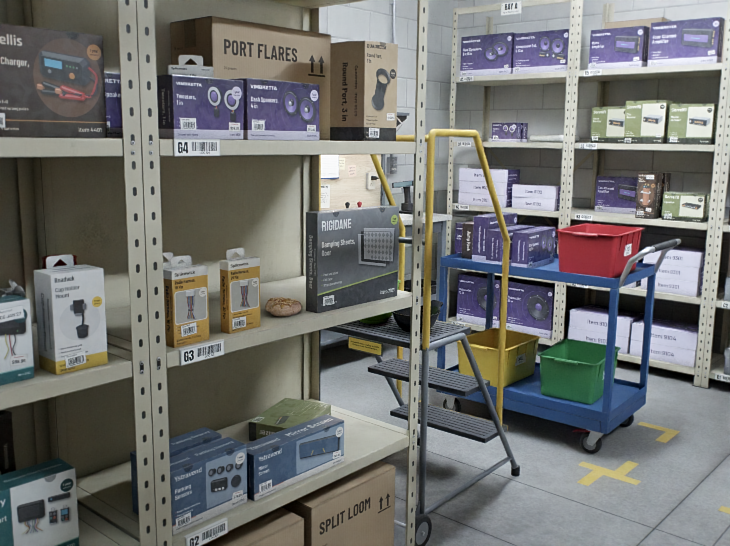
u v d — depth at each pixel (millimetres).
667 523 2824
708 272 4300
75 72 1390
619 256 3361
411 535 2348
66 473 1584
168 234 2096
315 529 2055
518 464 3323
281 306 1902
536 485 3122
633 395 3572
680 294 4458
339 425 2053
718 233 4240
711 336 4332
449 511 2894
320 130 2180
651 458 3404
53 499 1571
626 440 3607
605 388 3322
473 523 2805
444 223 4932
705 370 4377
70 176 1862
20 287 1674
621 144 4542
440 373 3055
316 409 2314
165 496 1623
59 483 1576
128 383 2058
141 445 1562
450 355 4998
